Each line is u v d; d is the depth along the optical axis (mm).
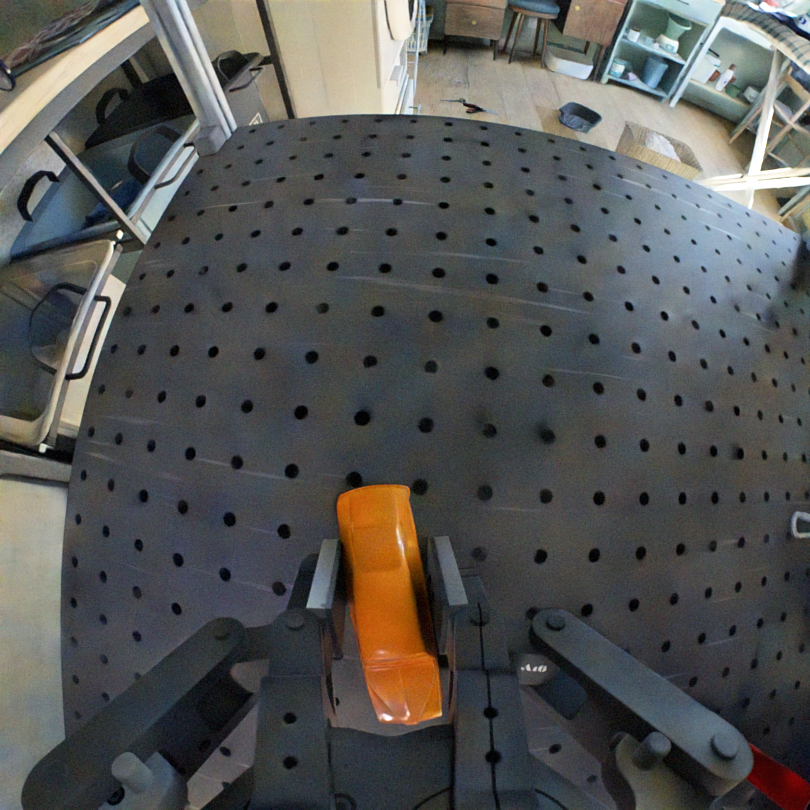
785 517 127
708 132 1511
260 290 164
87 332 313
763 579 121
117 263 411
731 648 110
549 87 1511
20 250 325
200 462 142
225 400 149
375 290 162
